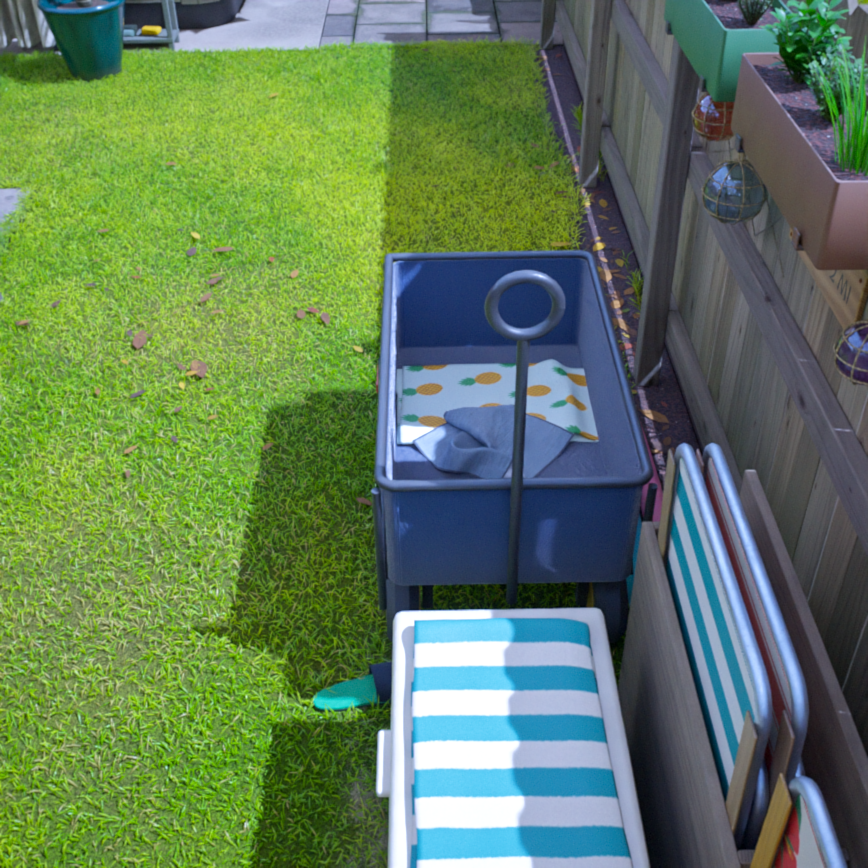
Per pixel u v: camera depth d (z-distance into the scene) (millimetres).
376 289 3631
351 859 1978
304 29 5908
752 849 1514
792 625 1651
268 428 3026
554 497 2032
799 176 1487
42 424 3054
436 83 5210
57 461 2905
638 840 1555
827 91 1398
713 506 1755
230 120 4865
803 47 1652
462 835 1540
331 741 2186
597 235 3926
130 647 2391
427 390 2662
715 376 2679
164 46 5710
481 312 2794
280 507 2759
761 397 2303
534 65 5372
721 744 1562
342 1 6327
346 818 2046
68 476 2854
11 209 4163
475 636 1831
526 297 2768
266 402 3119
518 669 1782
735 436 2505
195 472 2862
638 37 3445
